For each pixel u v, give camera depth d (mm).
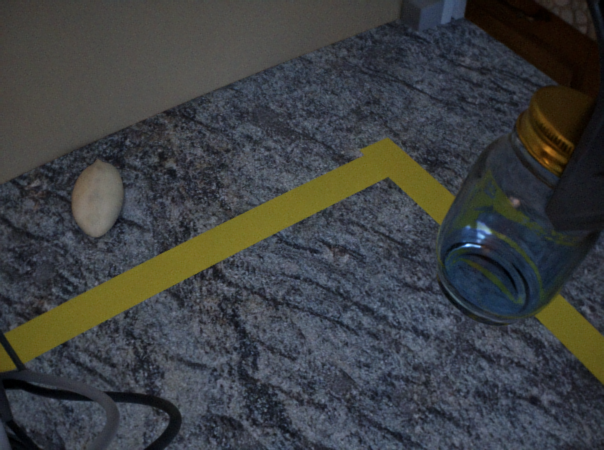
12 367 727
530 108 343
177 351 742
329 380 726
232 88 969
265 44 965
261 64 983
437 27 1061
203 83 949
